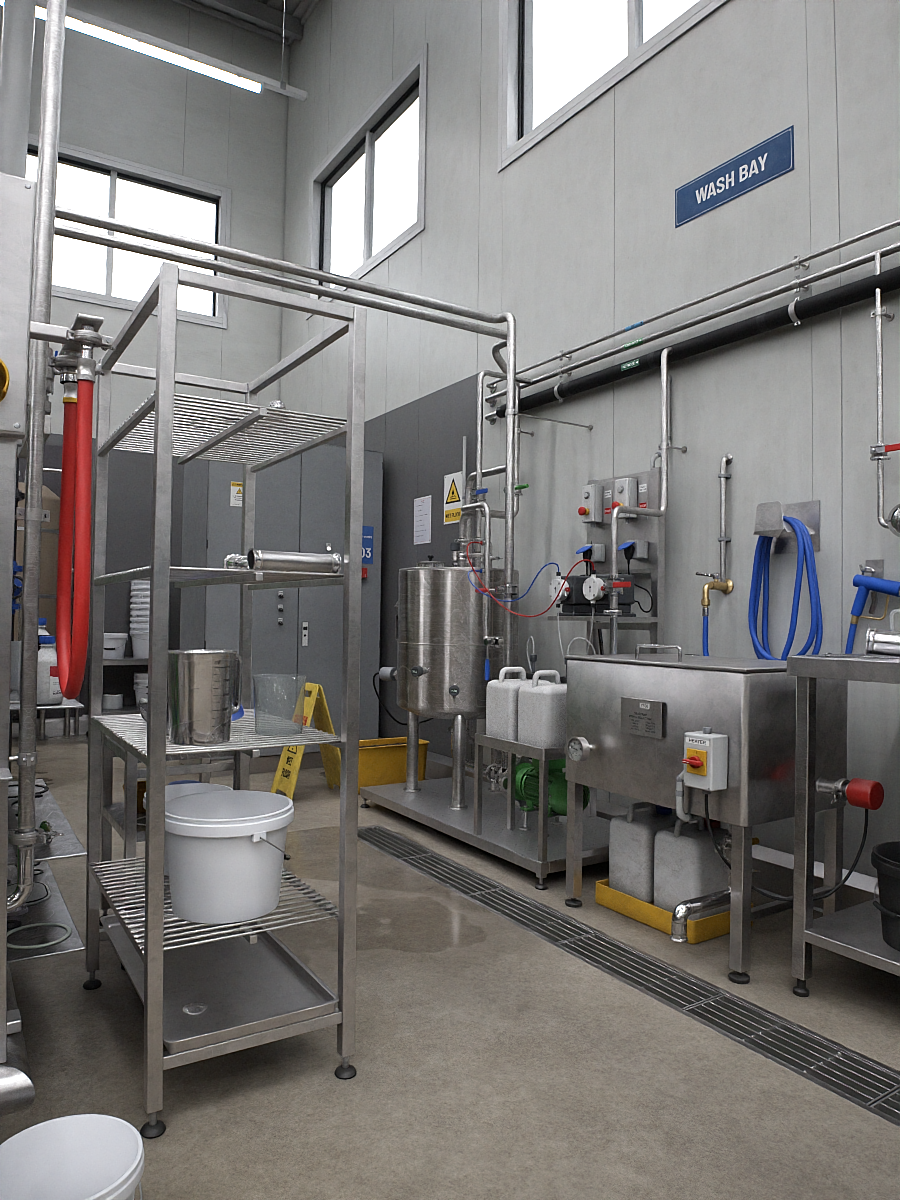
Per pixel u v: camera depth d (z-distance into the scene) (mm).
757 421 3063
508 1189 1370
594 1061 1785
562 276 4056
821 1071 1770
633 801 3559
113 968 2211
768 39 3039
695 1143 1496
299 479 5173
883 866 1974
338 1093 1649
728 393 3180
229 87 7179
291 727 1948
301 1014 1657
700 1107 1612
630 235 3656
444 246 5028
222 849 1668
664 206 3483
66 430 1412
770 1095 1652
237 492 4954
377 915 2659
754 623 2986
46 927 1734
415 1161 1440
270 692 5053
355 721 1730
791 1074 1731
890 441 2623
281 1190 1357
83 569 1246
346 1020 1709
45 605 5845
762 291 3053
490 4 4659
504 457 4439
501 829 3392
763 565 2971
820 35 2851
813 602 2747
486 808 3763
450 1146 1484
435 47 5187
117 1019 1930
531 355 4257
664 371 3294
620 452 3683
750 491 3084
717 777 2196
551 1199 1346
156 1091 1497
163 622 1519
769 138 3030
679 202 3407
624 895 2684
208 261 3108
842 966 2286
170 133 6897
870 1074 1737
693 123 3351
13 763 5146
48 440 6372
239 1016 1668
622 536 3488
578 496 3918
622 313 3690
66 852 1623
